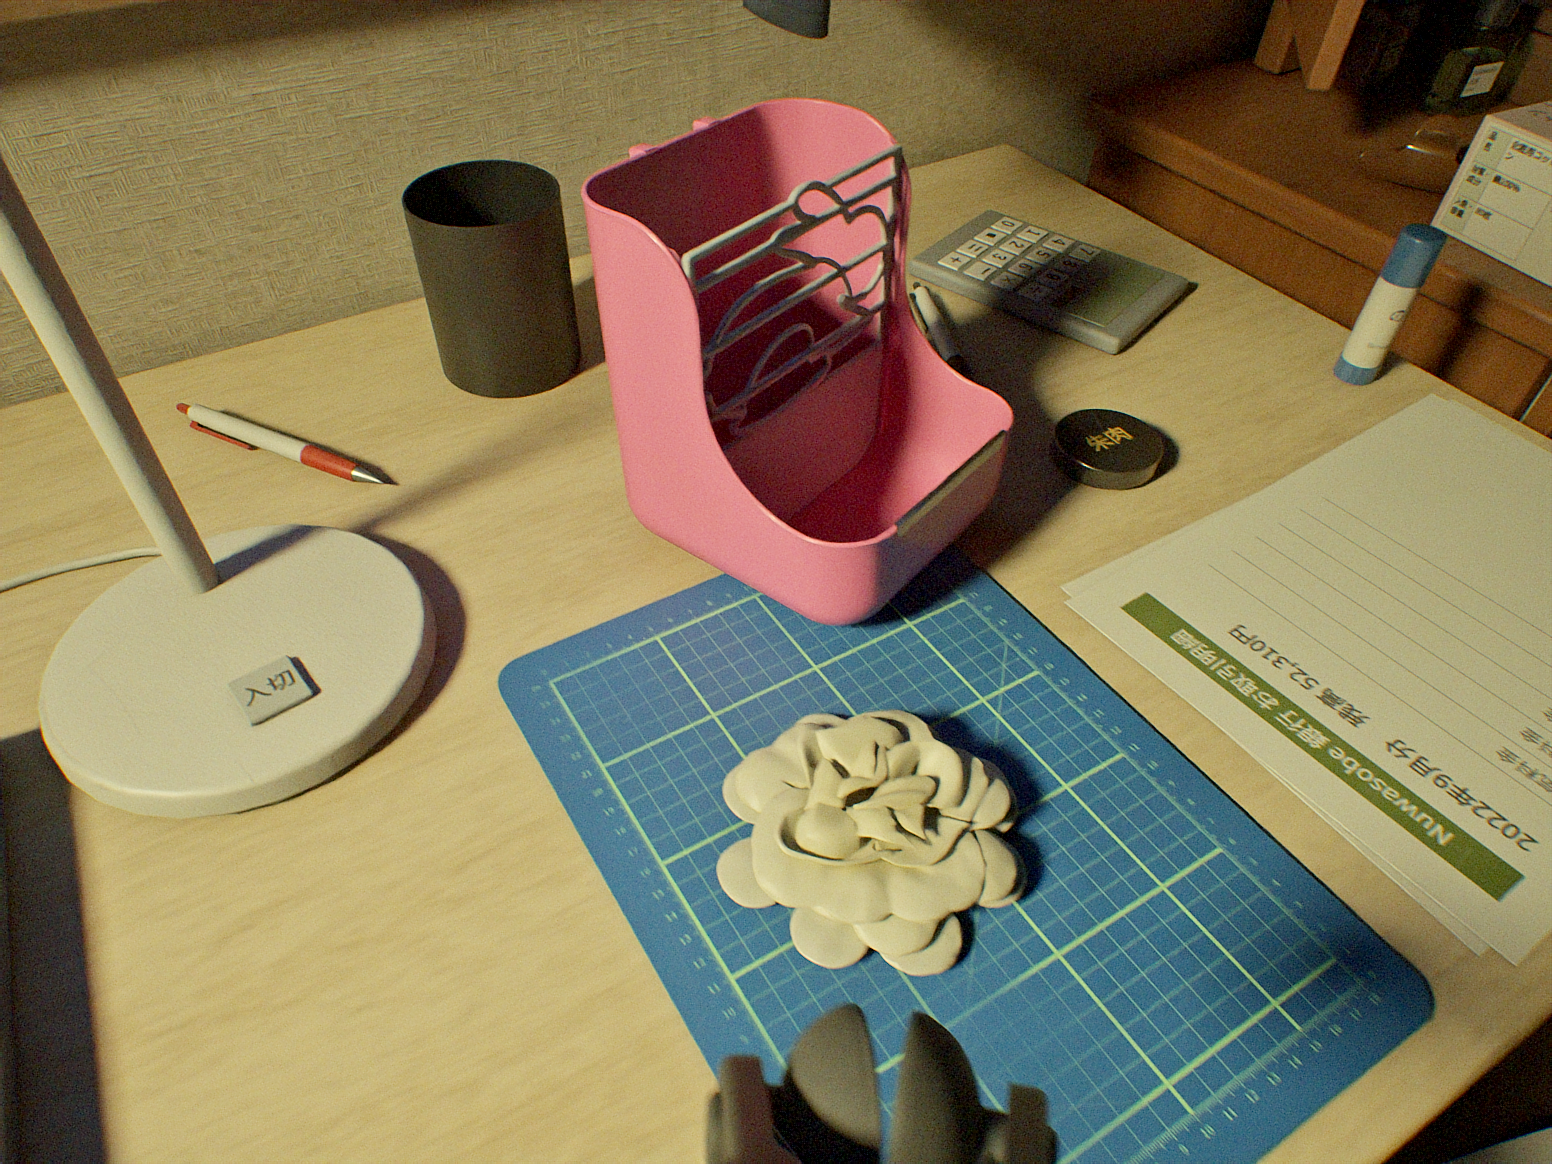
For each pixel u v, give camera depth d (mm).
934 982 345
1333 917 363
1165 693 436
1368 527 508
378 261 635
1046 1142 155
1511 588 479
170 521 419
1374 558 492
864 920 341
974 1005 340
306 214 596
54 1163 307
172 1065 327
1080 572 486
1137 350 618
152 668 418
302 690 407
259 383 584
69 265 550
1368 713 428
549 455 542
